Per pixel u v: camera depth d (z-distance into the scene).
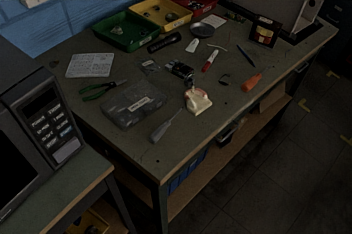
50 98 0.459
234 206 1.529
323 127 1.853
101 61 0.729
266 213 1.545
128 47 0.735
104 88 0.704
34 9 0.611
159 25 0.782
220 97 0.748
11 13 0.575
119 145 0.648
